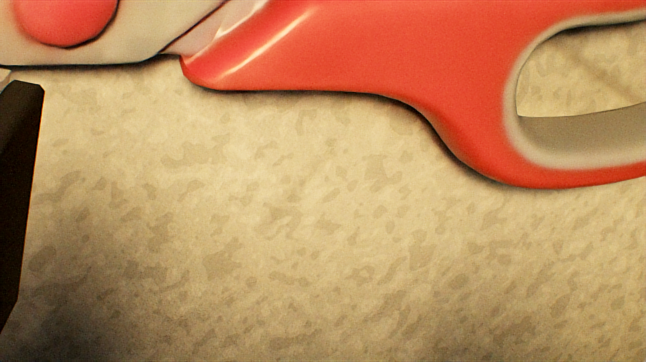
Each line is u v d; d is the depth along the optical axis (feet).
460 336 0.669
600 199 0.664
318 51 0.490
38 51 0.448
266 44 0.480
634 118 0.613
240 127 0.540
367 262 0.612
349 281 0.613
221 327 0.592
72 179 0.516
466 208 0.623
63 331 0.552
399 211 0.604
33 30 0.434
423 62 0.516
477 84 0.534
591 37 0.603
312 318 0.614
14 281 0.246
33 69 0.483
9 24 0.438
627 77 0.627
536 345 0.701
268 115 0.543
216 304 0.583
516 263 0.659
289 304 0.603
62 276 0.538
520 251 0.656
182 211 0.549
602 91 0.624
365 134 0.572
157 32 0.466
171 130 0.525
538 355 0.706
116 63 0.466
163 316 0.573
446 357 0.672
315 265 0.598
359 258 0.608
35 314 0.541
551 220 0.655
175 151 0.532
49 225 0.522
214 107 0.529
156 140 0.525
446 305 0.652
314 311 0.613
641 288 0.718
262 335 0.606
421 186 0.603
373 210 0.597
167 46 0.481
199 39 0.485
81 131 0.507
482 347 0.681
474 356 0.682
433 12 0.506
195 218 0.554
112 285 0.552
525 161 0.568
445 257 0.634
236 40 0.485
